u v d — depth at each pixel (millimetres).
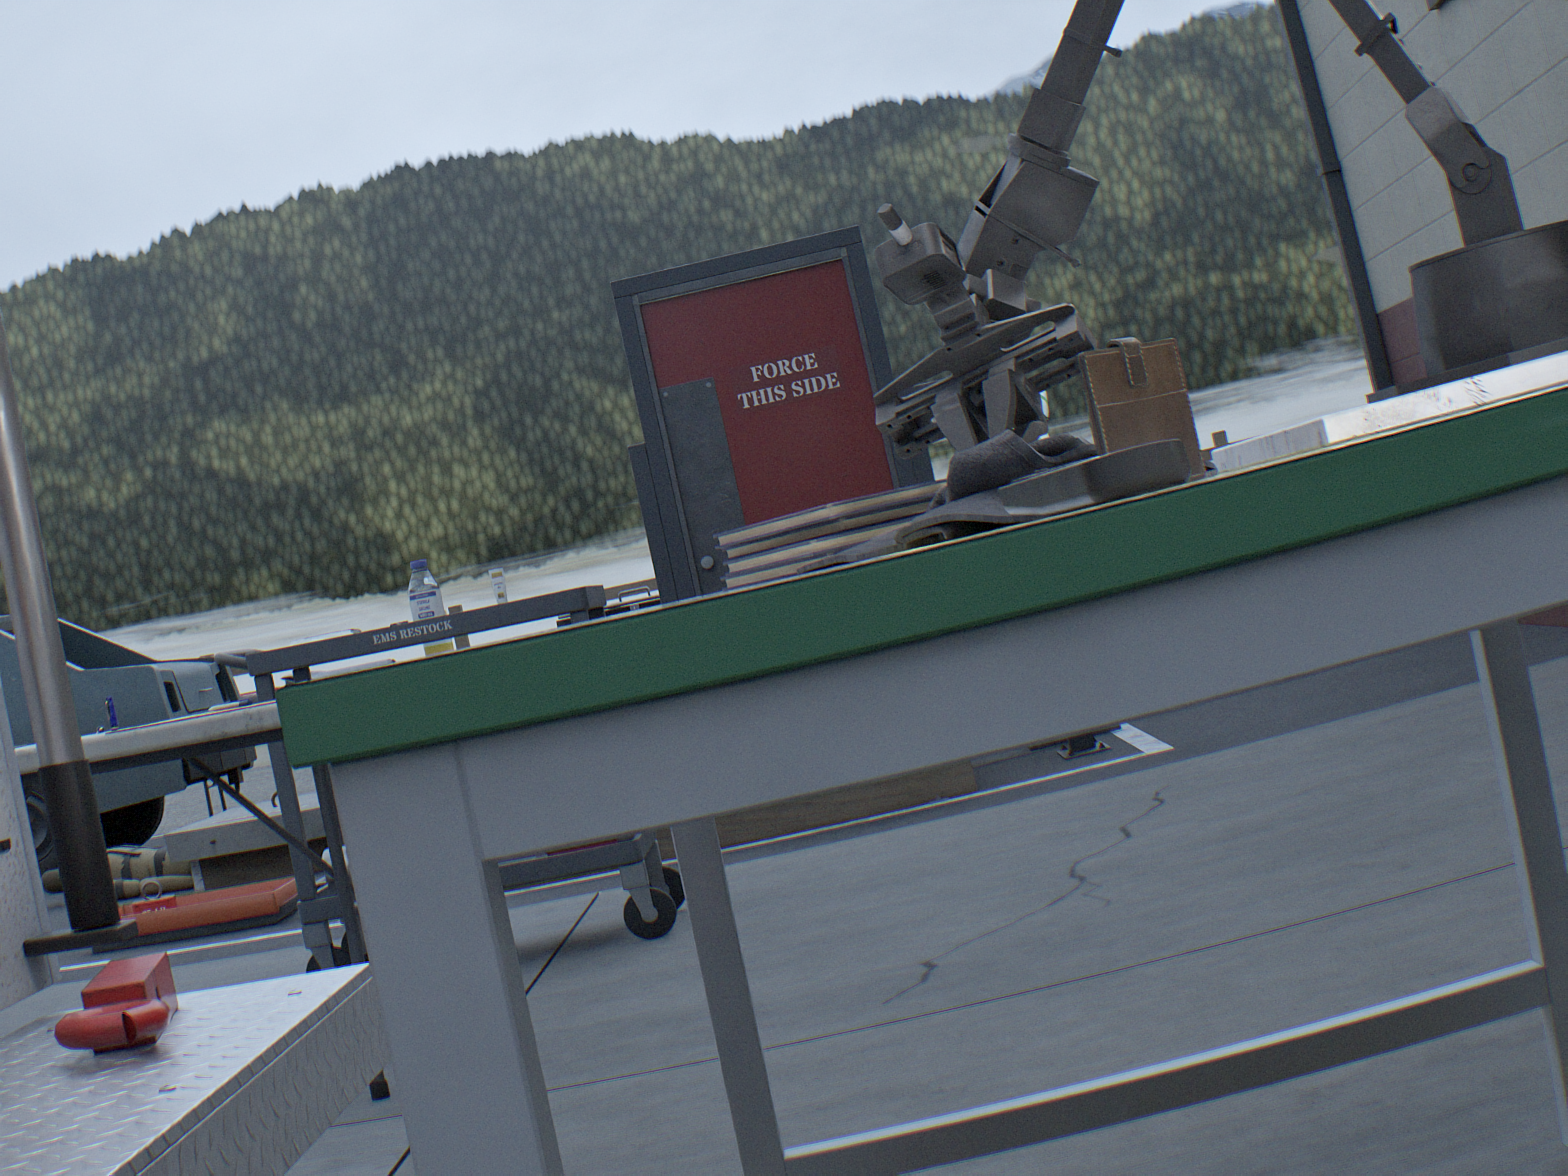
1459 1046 2787
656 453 10552
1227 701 8220
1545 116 6776
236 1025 1845
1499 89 7171
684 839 2330
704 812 755
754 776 756
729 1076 2281
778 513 10459
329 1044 1881
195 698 12485
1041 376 1612
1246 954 3765
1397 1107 2599
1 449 2217
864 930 5081
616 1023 4581
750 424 10544
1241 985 3535
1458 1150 2355
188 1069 1658
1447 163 1527
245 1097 1613
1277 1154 2553
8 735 2238
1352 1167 2415
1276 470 744
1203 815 5546
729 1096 2277
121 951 7813
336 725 764
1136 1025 3455
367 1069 1984
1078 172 1706
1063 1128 2231
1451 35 7564
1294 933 3827
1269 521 741
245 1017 1883
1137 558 744
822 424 10501
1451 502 736
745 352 10602
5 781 2197
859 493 10426
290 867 9689
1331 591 744
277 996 1979
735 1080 2279
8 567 2197
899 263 1606
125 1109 1526
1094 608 753
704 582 10448
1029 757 8039
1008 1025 3701
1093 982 3877
